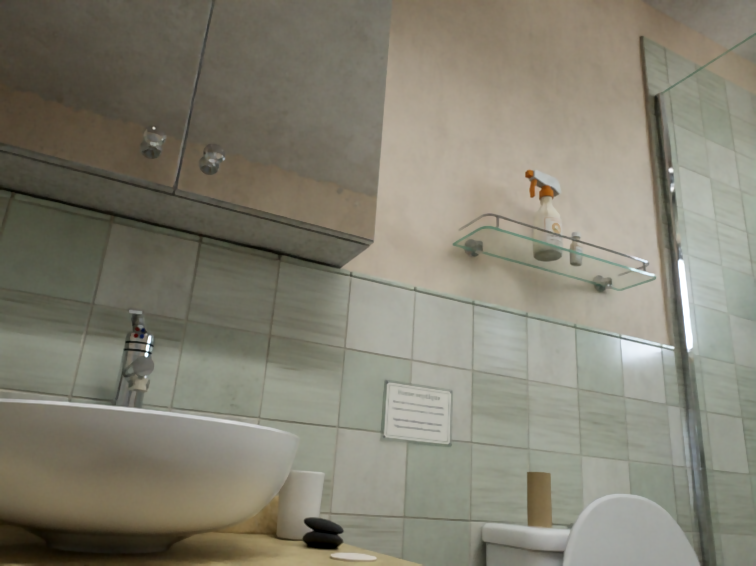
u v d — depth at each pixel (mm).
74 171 886
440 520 1145
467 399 1245
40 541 673
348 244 1081
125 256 1011
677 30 2056
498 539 1093
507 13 1664
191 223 1038
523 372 1332
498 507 1209
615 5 1923
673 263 1670
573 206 1572
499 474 1231
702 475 1470
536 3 1736
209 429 562
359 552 795
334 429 1095
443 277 1317
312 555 722
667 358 1561
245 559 642
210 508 581
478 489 1199
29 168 886
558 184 1443
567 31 1768
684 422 1526
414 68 1447
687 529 1429
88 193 953
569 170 1604
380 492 1103
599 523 1035
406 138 1376
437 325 1261
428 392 1201
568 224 1545
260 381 1058
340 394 1122
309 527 828
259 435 606
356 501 1078
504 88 1575
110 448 521
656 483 1424
